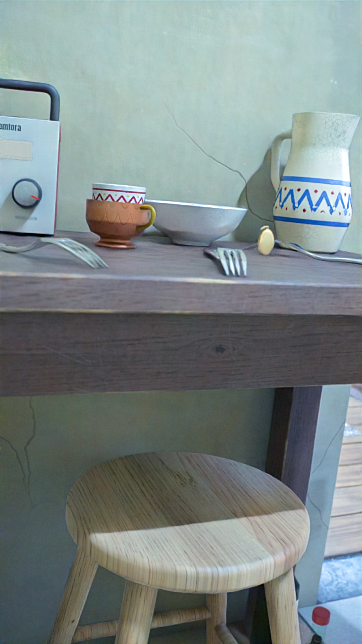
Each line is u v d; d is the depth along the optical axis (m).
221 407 1.077
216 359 0.573
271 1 0.945
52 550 1.021
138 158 0.926
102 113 0.892
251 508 0.738
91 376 0.532
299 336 0.601
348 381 0.635
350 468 1.978
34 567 1.016
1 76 0.833
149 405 1.025
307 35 0.980
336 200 0.888
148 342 0.544
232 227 0.837
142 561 0.610
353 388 2.748
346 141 0.888
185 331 0.555
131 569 0.612
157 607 1.125
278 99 0.986
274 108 0.987
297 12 0.964
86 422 0.991
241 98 0.963
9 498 0.973
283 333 0.593
